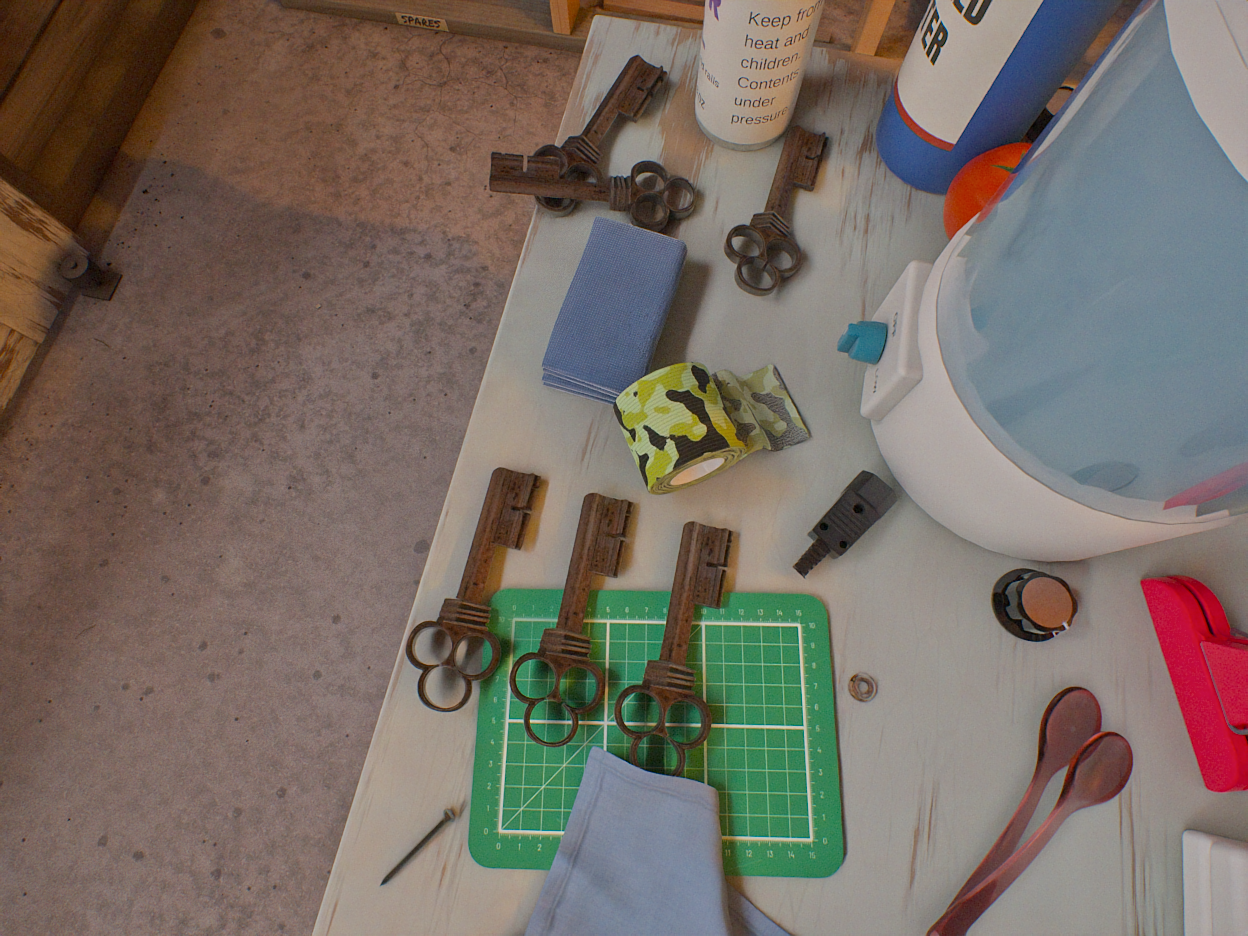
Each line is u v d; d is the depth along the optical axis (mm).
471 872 317
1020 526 308
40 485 1170
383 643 1077
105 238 1321
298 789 1016
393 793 327
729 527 363
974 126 368
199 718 1050
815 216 421
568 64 1426
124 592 1111
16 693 1067
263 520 1143
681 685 326
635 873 311
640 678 338
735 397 361
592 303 378
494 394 389
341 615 1092
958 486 315
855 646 343
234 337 1249
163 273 1294
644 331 372
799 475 371
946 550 357
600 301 378
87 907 975
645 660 341
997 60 330
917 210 420
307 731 1040
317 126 1392
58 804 1017
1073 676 337
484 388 391
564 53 1435
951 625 345
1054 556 333
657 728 317
